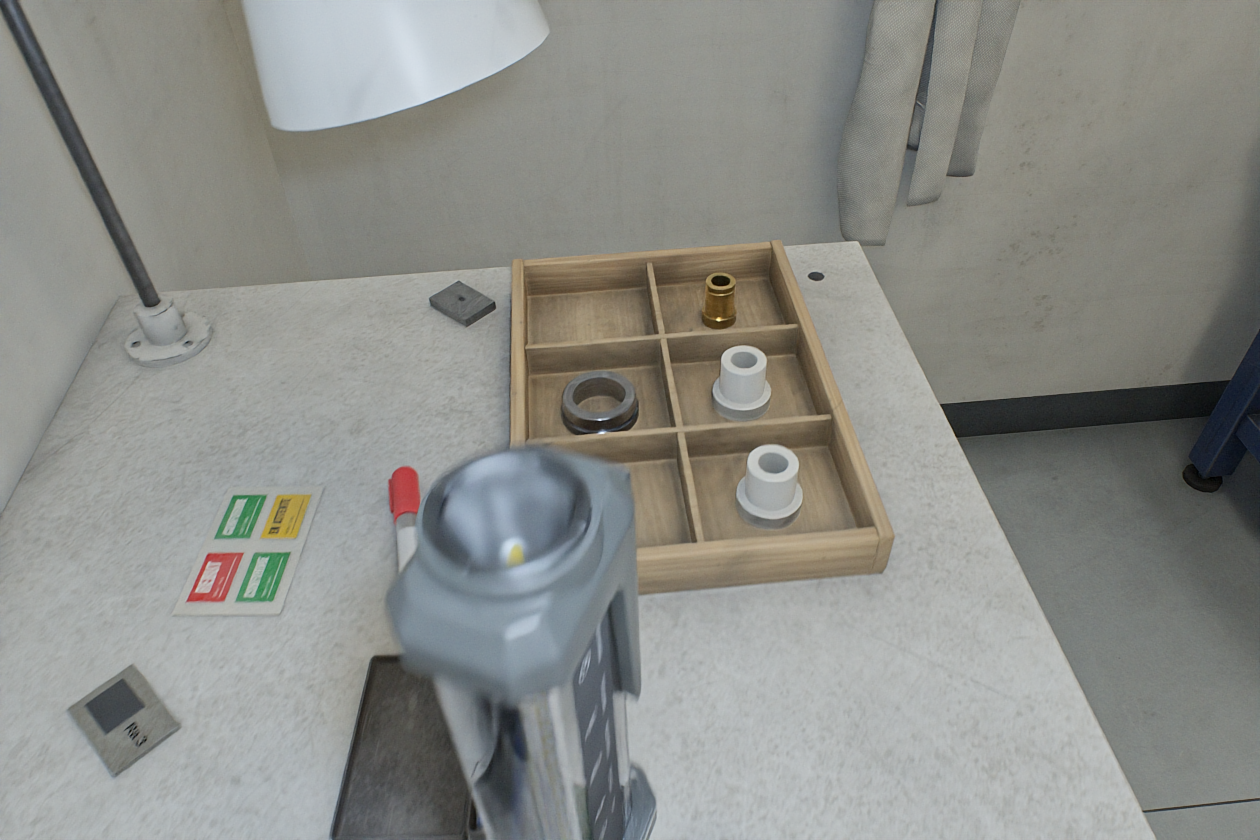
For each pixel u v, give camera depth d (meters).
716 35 1.292
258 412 0.722
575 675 0.201
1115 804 0.482
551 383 0.731
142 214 0.927
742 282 0.825
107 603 0.592
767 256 0.811
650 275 0.788
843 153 1.310
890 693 0.531
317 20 0.368
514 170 1.406
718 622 0.570
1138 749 1.411
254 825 0.485
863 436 0.685
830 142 1.423
